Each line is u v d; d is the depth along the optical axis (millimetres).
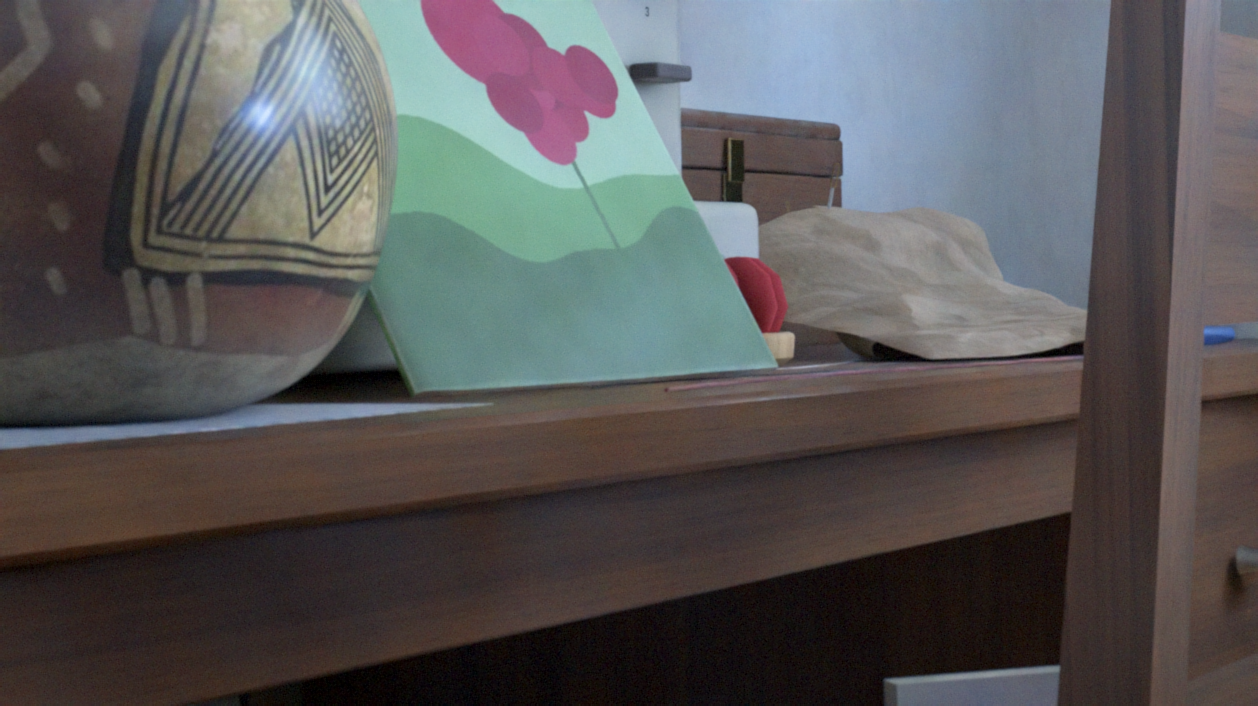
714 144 1538
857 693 1316
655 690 1368
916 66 2317
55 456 606
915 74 2314
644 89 1301
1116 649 769
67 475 606
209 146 725
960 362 1193
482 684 1416
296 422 744
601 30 1130
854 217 1446
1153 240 775
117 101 712
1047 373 1113
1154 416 770
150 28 722
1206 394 1284
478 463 748
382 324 906
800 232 1417
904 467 1064
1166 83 777
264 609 715
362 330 1028
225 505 653
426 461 726
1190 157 783
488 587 806
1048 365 1121
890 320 1294
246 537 710
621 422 816
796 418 915
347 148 767
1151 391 771
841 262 1375
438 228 959
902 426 988
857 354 1390
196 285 728
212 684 694
